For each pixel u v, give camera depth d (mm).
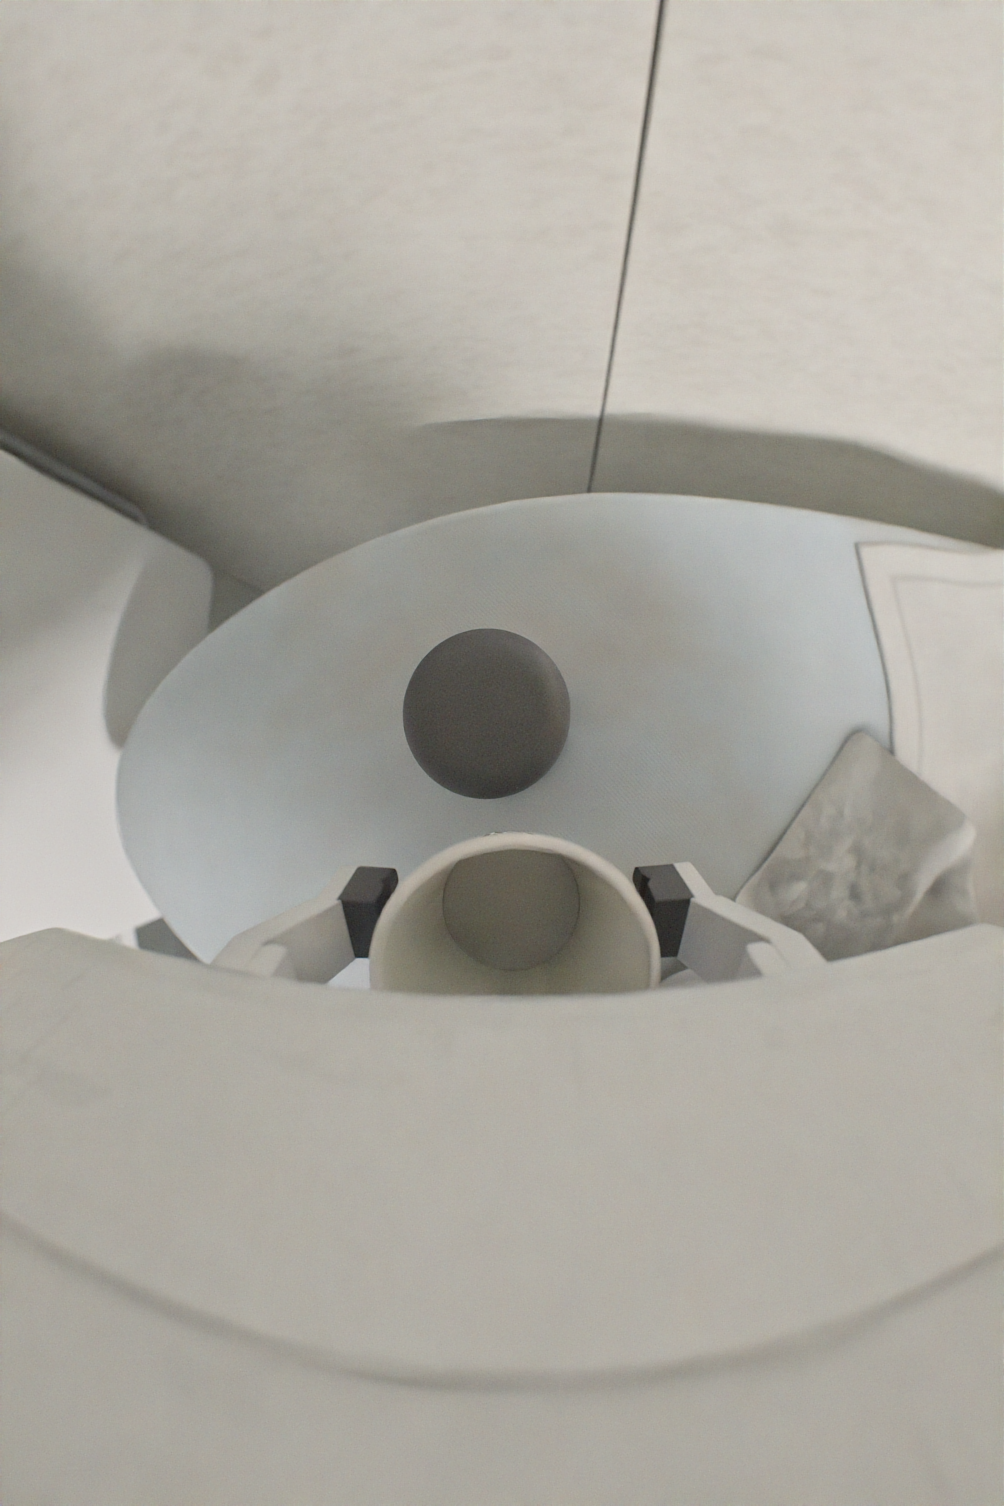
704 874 190
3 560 194
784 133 74
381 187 113
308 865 212
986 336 124
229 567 553
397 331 203
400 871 206
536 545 201
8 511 190
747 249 131
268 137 82
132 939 433
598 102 77
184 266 131
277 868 214
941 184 67
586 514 199
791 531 186
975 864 169
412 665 207
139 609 335
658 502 195
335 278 160
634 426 290
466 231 139
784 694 186
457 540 206
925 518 323
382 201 120
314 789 212
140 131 63
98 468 277
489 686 112
